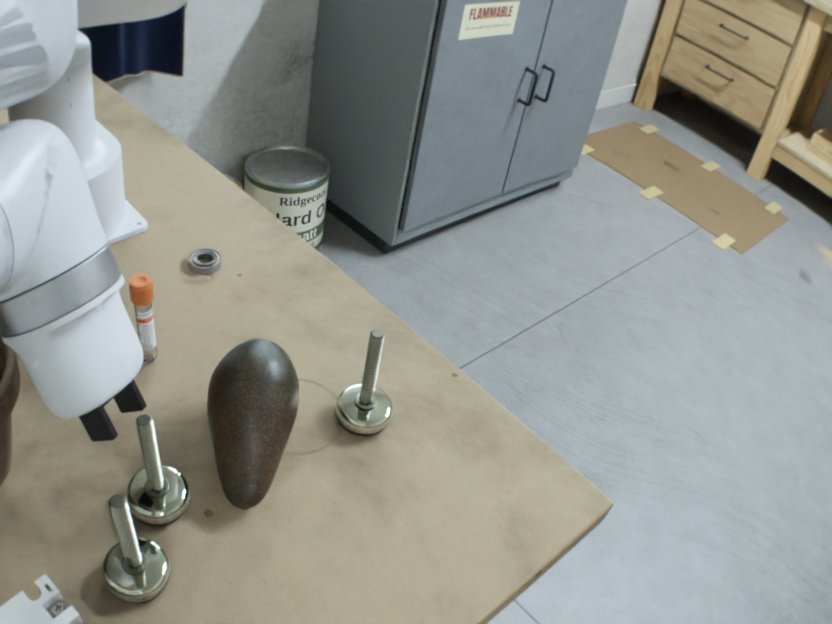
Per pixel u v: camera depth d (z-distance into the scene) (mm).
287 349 571
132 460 480
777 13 2279
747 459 1597
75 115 548
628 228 2239
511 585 450
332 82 1777
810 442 1667
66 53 306
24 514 438
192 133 1705
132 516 450
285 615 418
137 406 419
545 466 521
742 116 2654
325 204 1855
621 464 1540
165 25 1403
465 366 1690
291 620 416
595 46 1870
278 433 458
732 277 2143
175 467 481
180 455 488
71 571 416
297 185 1714
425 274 1913
